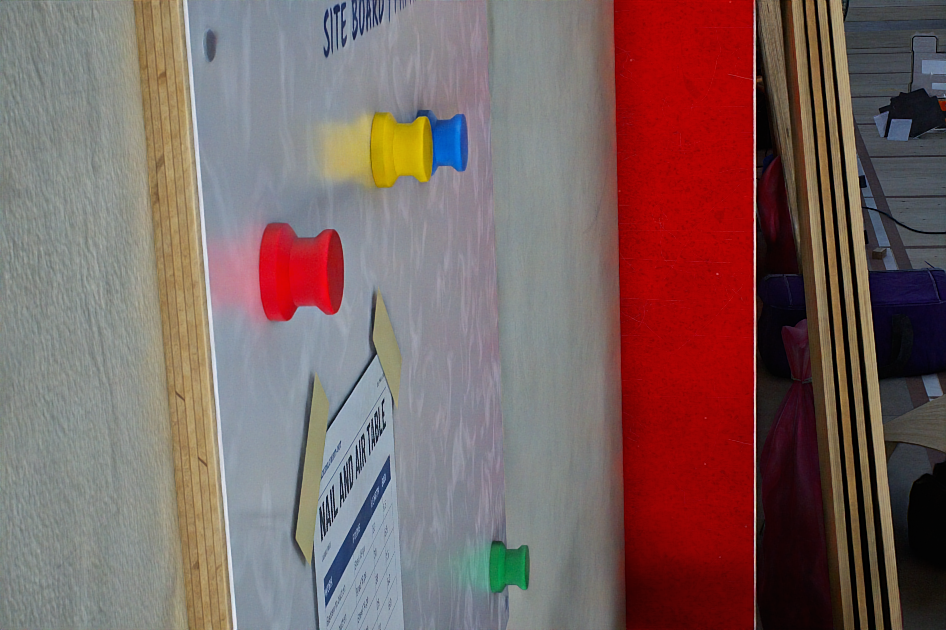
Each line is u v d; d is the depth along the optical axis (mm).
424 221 850
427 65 860
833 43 2035
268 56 567
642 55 2408
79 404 441
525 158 1380
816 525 3277
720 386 2512
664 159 2440
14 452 401
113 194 465
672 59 2404
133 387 480
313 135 627
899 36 12905
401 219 792
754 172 2430
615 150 2420
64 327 431
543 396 1503
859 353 2273
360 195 705
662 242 2470
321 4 640
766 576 3351
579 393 1850
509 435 1277
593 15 2051
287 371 589
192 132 491
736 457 2535
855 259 2081
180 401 508
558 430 1629
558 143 1639
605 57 2239
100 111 456
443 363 904
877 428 2129
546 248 1531
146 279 491
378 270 740
